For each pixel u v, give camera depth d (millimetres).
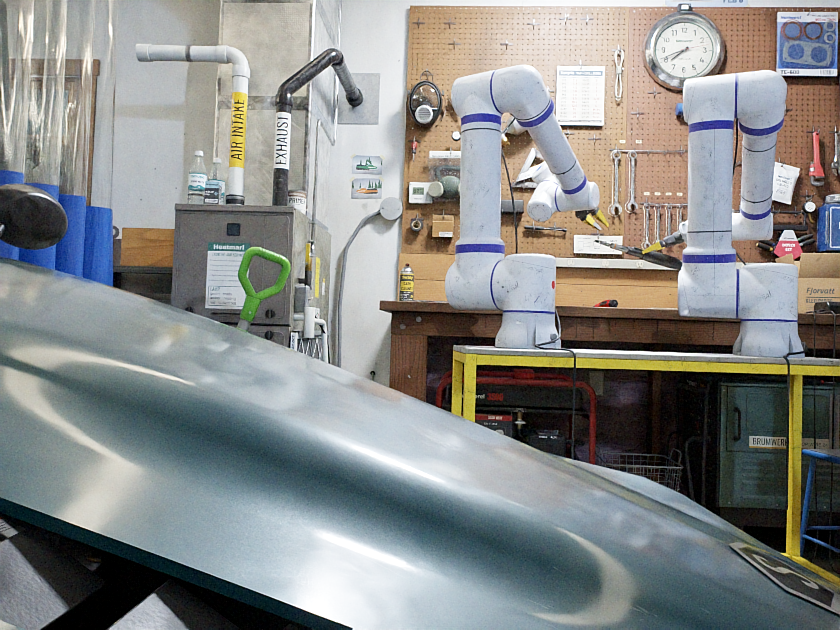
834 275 2876
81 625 617
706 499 2709
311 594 182
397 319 2598
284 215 2573
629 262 3210
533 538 242
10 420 223
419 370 2584
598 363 1905
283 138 2682
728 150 2095
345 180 3360
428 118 3164
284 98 2683
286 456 244
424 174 3313
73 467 206
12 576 162
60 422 231
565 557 239
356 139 3365
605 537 258
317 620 174
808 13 3182
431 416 364
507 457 325
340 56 2827
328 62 2778
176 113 3425
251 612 581
